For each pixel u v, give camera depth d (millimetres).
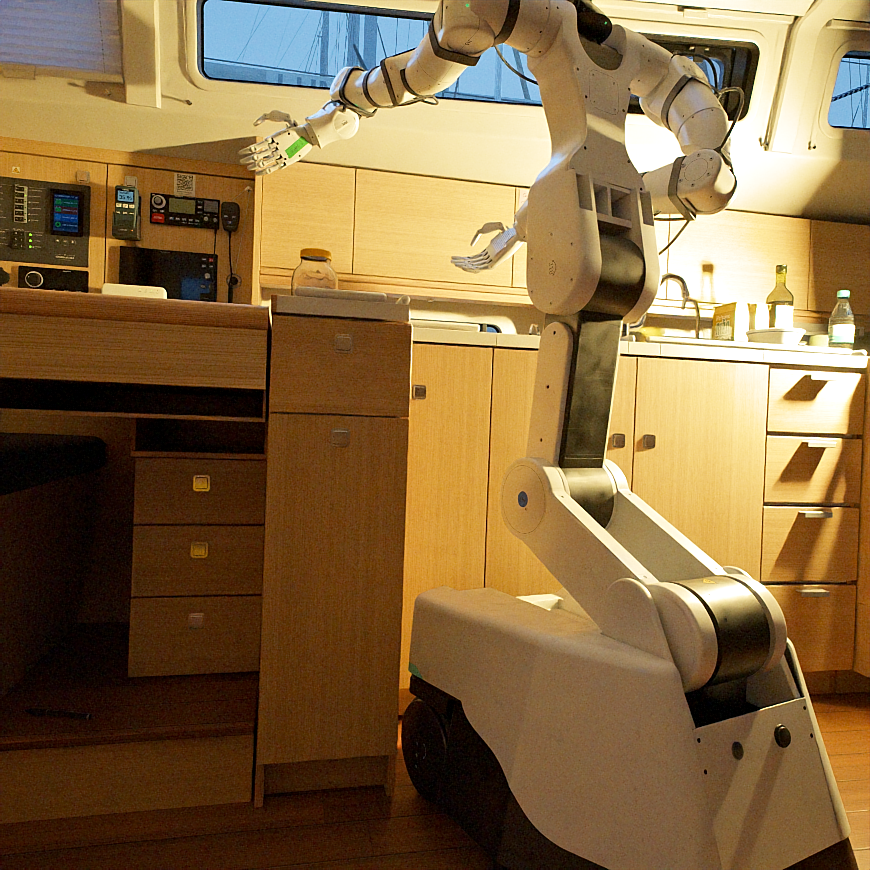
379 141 1979
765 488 1760
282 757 1221
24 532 1414
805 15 1946
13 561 1363
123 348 1155
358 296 1229
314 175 1993
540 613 1164
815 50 2026
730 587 1044
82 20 1752
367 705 1251
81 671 1468
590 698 977
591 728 967
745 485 1747
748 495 1750
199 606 1453
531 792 995
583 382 1255
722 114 1298
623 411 1672
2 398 1230
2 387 1228
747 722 973
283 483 1211
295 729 1224
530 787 997
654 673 938
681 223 2244
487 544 1606
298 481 1216
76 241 1971
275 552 1210
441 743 1209
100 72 1786
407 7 1849
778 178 2203
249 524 1488
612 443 1666
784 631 1039
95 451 1801
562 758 981
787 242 2328
